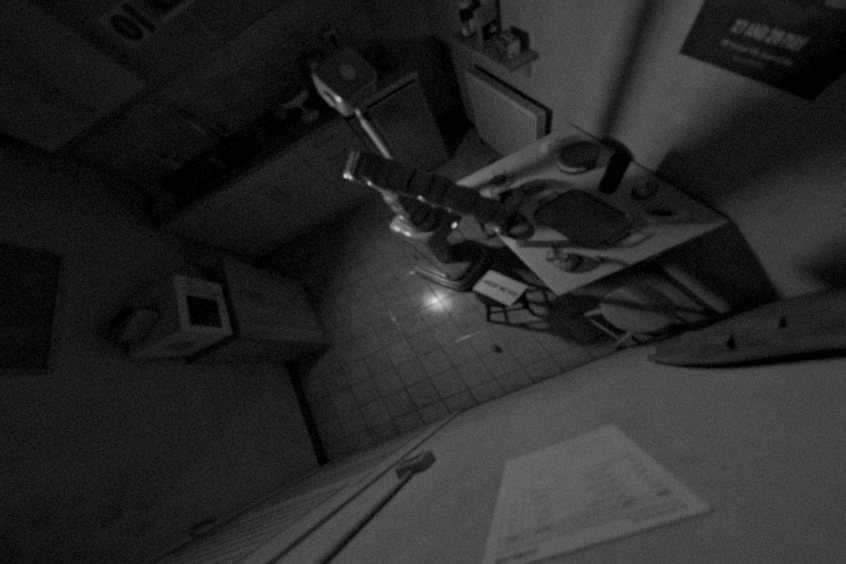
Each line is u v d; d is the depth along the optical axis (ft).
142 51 5.247
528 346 5.981
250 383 6.164
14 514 2.893
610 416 1.772
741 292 4.217
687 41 2.666
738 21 2.293
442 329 6.704
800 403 1.053
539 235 4.239
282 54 6.009
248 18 5.361
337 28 5.953
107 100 5.067
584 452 1.383
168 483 4.003
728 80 2.613
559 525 0.904
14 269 4.158
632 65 3.258
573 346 5.717
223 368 5.880
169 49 5.351
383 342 7.064
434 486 1.792
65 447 3.460
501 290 5.090
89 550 3.112
